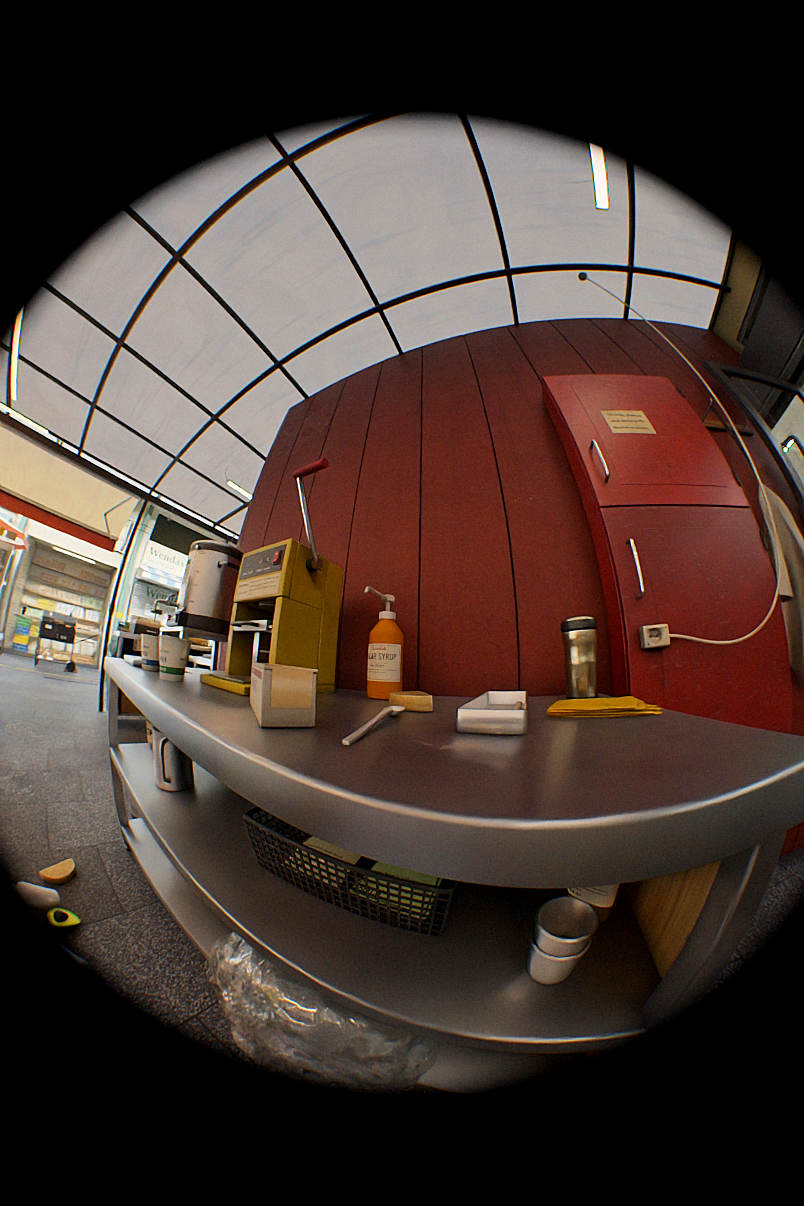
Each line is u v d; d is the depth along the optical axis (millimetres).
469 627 742
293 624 567
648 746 147
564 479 736
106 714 1407
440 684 731
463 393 999
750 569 345
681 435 479
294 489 1241
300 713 264
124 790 643
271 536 1207
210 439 1748
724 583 380
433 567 829
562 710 323
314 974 102
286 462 1370
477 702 395
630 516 518
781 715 226
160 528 2136
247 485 2482
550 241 467
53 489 1119
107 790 563
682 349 598
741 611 346
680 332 607
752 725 270
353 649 862
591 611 625
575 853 76
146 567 4416
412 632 801
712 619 383
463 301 948
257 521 1307
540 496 754
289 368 1321
